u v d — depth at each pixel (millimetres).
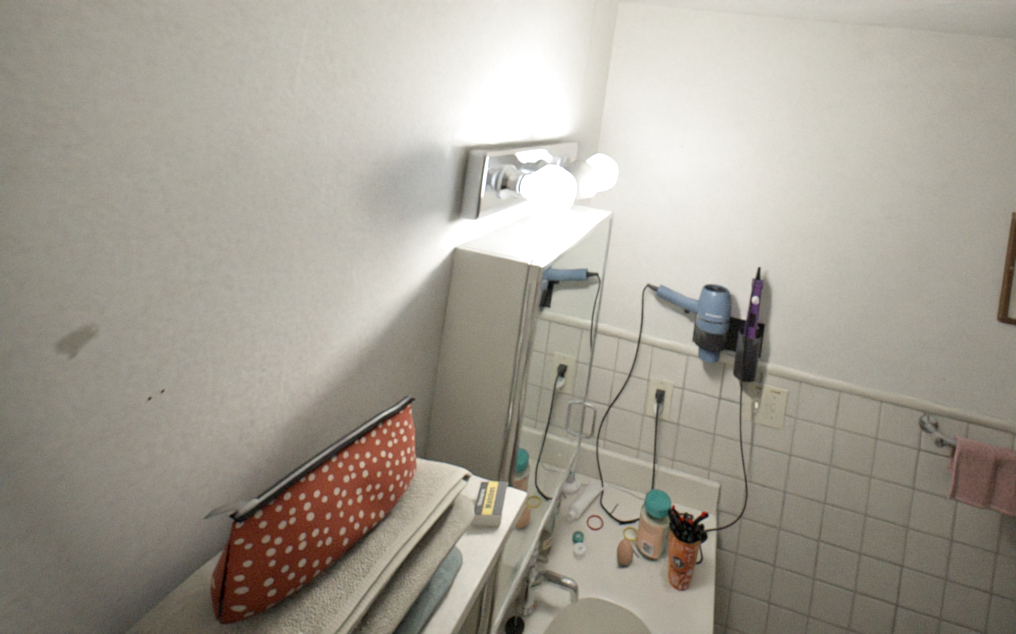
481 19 727
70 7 283
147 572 369
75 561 323
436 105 647
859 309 1326
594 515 1308
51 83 280
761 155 1389
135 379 343
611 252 1472
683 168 1434
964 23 1186
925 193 1300
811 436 1342
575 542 1211
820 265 1349
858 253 1330
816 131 1360
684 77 1441
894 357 1305
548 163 955
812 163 1360
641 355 1445
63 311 299
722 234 1406
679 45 1446
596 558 1189
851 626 1309
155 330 351
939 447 1207
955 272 1280
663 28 1457
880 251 1319
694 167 1428
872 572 1302
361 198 535
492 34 765
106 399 328
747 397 1374
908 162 1310
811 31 1370
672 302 1362
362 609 366
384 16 531
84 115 296
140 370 345
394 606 395
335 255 510
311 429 511
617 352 1460
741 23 1411
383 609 389
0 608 290
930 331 1288
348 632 352
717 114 1418
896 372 1303
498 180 778
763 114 1391
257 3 391
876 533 1302
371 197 550
